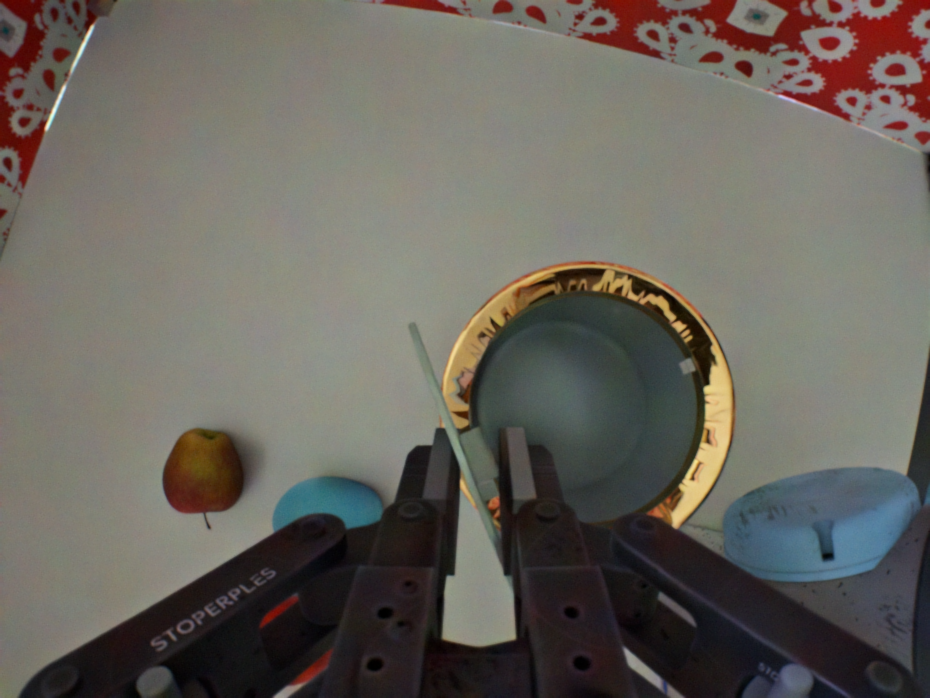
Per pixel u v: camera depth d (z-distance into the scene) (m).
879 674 0.053
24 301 0.406
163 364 0.390
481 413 0.365
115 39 0.427
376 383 0.377
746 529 0.190
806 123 0.375
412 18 0.405
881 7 0.254
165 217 0.402
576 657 0.059
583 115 0.387
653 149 0.381
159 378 0.389
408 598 0.069
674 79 0.385
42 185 0.417
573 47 0.393
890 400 0.350
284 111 0.404
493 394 0.367
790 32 0.308
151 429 0.386
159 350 0.391
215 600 0.072
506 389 0.367
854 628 0.146
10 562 0.384
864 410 0.351
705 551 0.085
